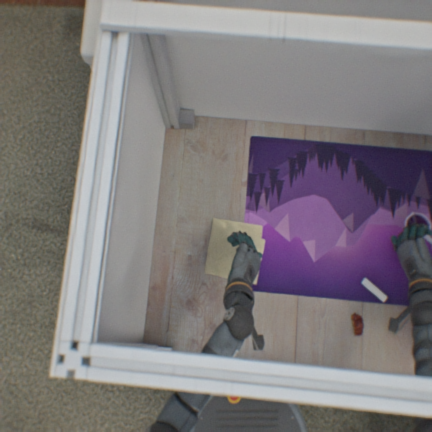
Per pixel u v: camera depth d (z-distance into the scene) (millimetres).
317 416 1898
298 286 1230
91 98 671
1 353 1972
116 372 597
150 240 1219
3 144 2153
